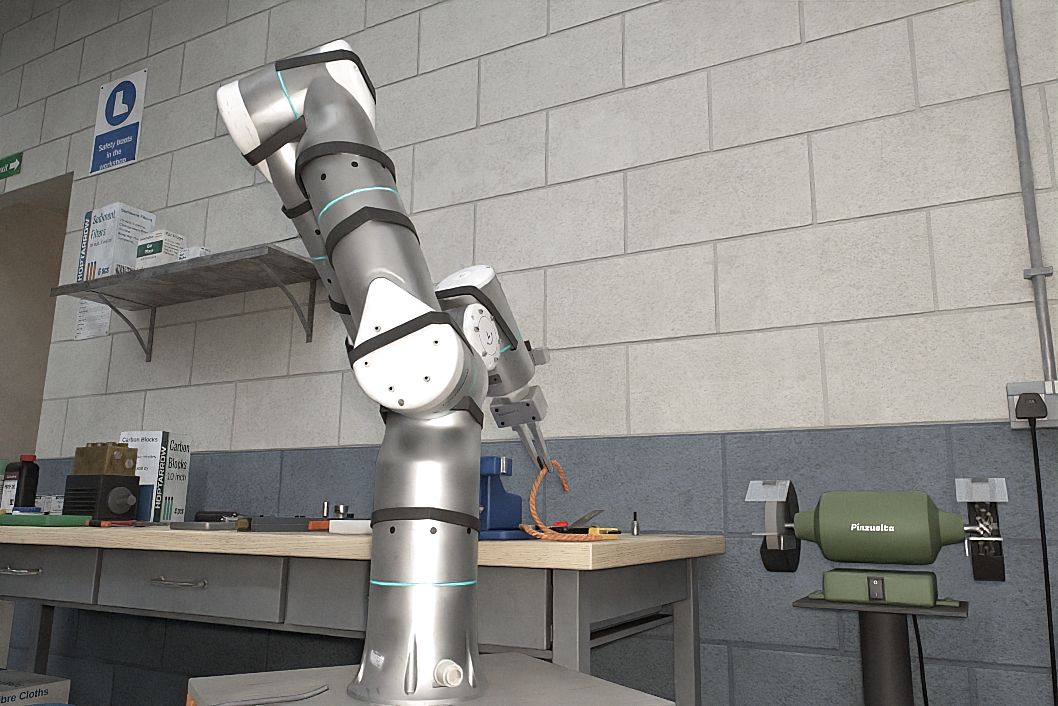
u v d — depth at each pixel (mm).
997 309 1569
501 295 1213
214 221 2769
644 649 1775
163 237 2503
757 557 1697
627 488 1865
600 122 2086
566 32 2193
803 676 1610
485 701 852
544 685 937
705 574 1742
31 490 2507
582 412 1957
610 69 2102
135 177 3044
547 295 2066
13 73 3656
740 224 1851
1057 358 1503
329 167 926
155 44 3144
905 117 1718
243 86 985
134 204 3015
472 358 936
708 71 1967
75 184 3234
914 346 1626
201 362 2665
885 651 1314
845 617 1594
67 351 3046
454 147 2310
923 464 1578
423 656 854
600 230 2028
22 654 2835
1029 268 1553
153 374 2774
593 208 2049
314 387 2398
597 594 1271
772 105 1867
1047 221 1553
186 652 2449
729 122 1911
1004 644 1460
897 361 1636
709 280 1862
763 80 1890
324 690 853
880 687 1309
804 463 1686
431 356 852
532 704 841
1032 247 1536
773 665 1641
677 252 1913
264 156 1009
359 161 932
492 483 1252
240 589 1515
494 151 2237
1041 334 1504
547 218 2111
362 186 920
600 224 2031
